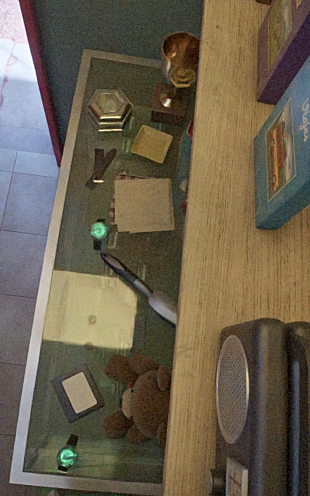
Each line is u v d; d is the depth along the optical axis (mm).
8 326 1804
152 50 1245
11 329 1803
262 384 346
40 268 1888
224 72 584
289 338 355
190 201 526
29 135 2048
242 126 564
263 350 354
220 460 418
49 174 2009
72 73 1387
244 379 370
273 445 333
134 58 1125
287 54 481
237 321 494
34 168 2007
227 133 558
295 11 457
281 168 454
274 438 335
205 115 561
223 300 498
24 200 1959
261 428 337
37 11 1130
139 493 851
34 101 2098
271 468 328
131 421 835
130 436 794
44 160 2024
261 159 521
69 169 1017
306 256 527
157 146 1059
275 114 482
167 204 1008
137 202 1005
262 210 505
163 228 999
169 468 442
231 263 512
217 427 442
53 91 1495
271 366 350
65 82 1439
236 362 397
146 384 704
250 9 622
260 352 354
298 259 525
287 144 441
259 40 596
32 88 2116
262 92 556
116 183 1010
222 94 574
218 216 525
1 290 1840
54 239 967
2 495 1627
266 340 355
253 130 565
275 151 475
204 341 483
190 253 508
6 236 1905
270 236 528
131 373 860
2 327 1800
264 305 503
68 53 1291
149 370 803
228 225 524
